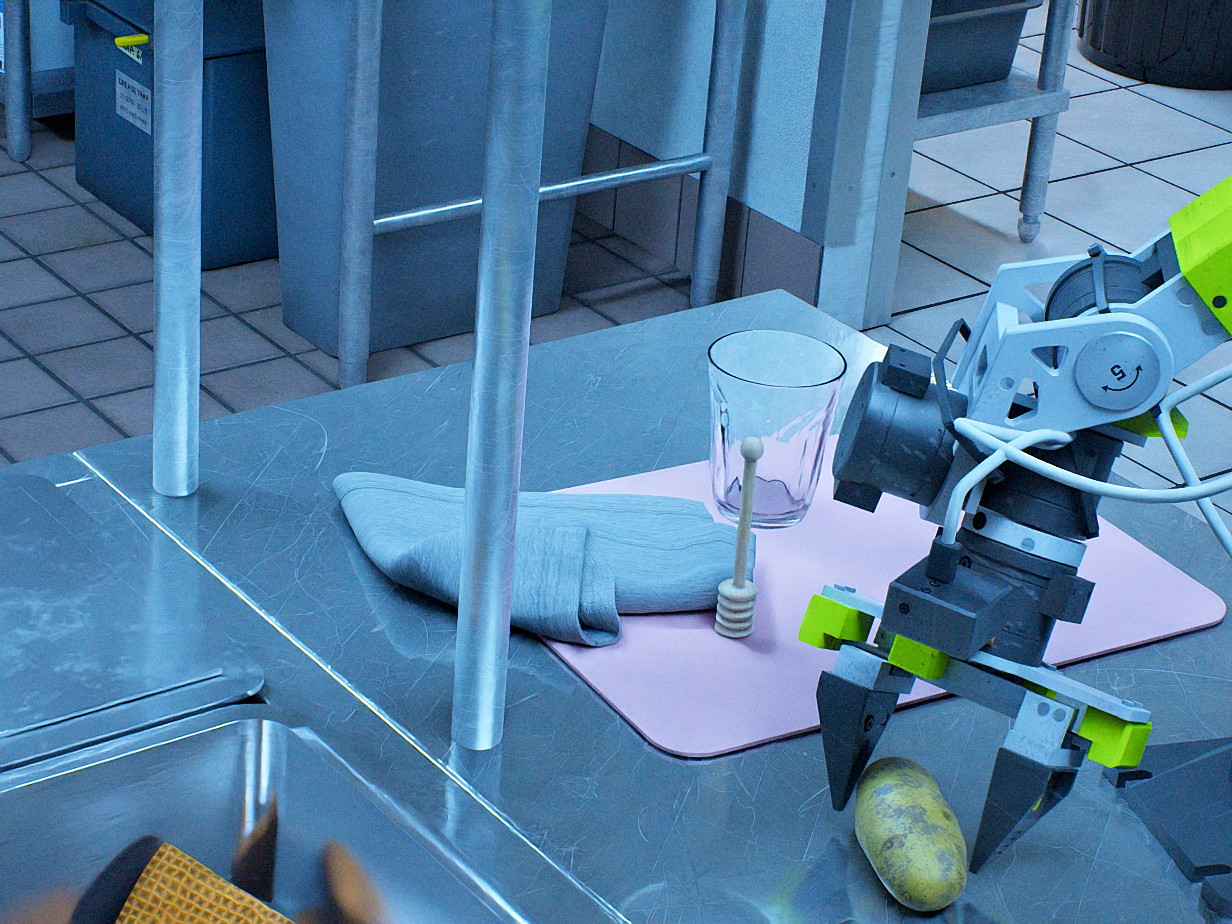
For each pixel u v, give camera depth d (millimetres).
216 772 1334
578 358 1750
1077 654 1451
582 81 3909
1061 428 1212
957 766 1350
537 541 1456
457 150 3830
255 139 4084
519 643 1425
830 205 3960
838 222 3983
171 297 1489
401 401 1674
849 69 3873
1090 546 1562
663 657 1416
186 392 1515
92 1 4196
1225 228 1186
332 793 1305
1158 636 1475
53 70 4466
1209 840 1291
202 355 3862
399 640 1419
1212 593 1523
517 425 1260
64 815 1288
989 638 1204
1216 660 1463
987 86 4360
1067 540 1250
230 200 4101
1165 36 5230
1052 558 1245
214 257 4124
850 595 1297
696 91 4156
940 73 4294
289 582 1464
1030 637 1251
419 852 1250
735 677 1404
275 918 1303
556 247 4025
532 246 1224
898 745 1363
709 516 1550
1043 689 1271
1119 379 1197
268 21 3772
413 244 3859
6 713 1310
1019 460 1181
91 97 4293
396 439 1627
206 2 4190
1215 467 3780
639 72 4260
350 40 3560
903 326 4140
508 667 1403
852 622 1295
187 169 1458
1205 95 5245
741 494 1412
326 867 1319
